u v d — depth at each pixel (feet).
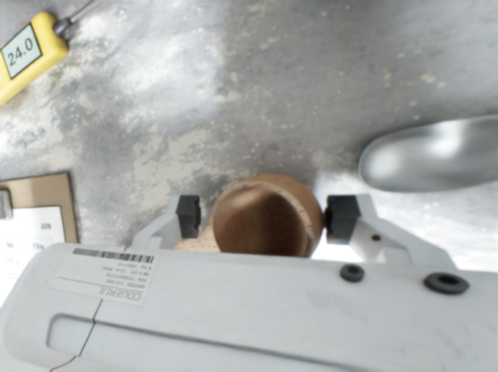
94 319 0.391
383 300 0.272
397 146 0.410
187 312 0.348
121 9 0.617
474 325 0.241
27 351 0.377
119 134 0.695
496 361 0.225
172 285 0.381
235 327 0.313
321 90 0.454
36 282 0.468
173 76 0.591
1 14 0.812
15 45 0.732
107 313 0.389
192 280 0.374
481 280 0.260
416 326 0.250
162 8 0.568
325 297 0.294
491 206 0.389
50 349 0.381
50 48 0.680
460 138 0.381
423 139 0.395
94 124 0.727
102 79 0.686
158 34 0.587
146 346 0.346
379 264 0.298
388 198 0.436
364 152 0.413
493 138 0.368
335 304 0.285
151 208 0.689
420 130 0.385
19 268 0.982
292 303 0.304
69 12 0.690
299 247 0.468
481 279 0.261
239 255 0.375
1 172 0.956
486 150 0.375
